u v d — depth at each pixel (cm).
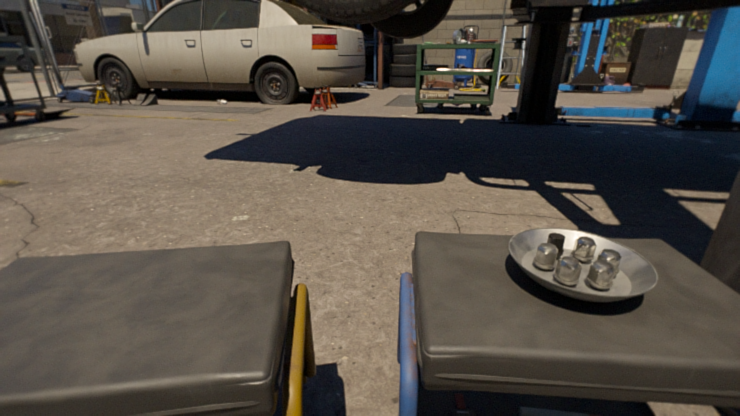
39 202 167.4
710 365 31.4
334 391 72.8
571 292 36.5
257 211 157.3
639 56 698.4
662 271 44.6
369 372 77.2
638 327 35.4
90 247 127.9
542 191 179.9
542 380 33.0
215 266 45.8
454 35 376.9
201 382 30.0
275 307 38.4
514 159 235.4
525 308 38.1
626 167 218.2
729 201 83.1
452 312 37.5
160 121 374.6
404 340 41.4
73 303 39.0
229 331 35.0
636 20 745.9
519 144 275.1
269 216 152.4
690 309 37.9
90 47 531.3
